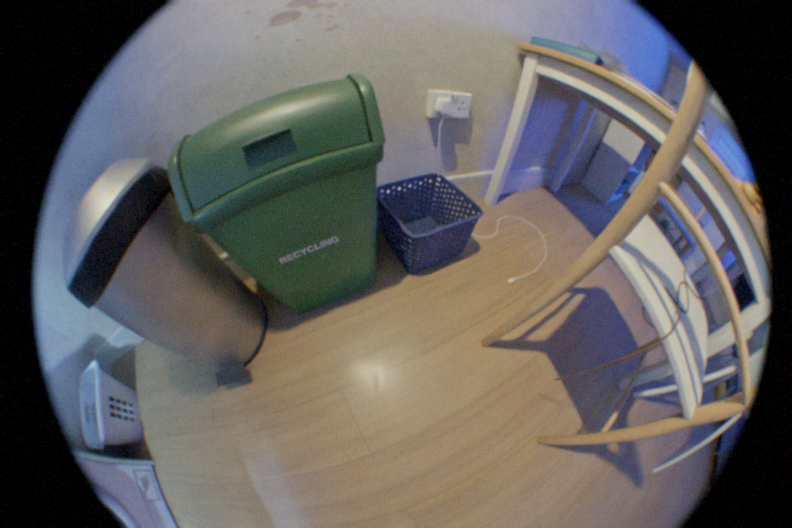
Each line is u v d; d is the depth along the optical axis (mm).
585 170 1109
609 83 169
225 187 217
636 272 160
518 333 587
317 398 483
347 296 640
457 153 663
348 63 289
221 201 215
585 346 555
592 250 218
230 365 451
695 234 58
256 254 337
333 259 467
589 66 170
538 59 294
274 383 491
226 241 275
